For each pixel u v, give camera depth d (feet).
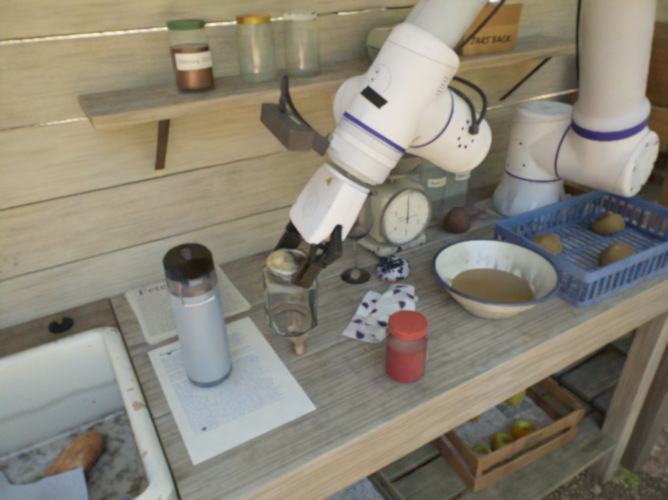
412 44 2.067
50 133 3.148
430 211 4.158
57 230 3.418
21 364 3.117
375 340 3.271
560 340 3.325
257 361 3.143
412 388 2.922
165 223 3.786
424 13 2.789
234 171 3.890
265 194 4.114
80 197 3.403
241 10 3.414
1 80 2.913
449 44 2.836
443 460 5.018
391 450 2.878
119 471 3.222
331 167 2.293
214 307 2.718
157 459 2.452
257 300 3.704
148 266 3.861
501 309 3.205
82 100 3.018
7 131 3.035
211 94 3.073
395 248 4.163
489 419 5.408
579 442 5.163
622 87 3.471
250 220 4.144
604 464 5.372
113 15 3.054
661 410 5.098
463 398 3.039
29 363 3.140
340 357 3.161
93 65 3.114
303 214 2.392
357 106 2.185
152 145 3.492
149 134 3.450
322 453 2.556
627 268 3.590
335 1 3.720
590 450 5.078
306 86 3.236
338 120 2.896
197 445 2.613
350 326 3.405
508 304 3.125
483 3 2.913
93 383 3.427
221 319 2.808
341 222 2.286
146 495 2.289
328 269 4.045
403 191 3.933
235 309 3.579
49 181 3.261
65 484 3.030
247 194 4.031
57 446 3.399
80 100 3.028
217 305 2.741
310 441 2.621
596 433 5.254
